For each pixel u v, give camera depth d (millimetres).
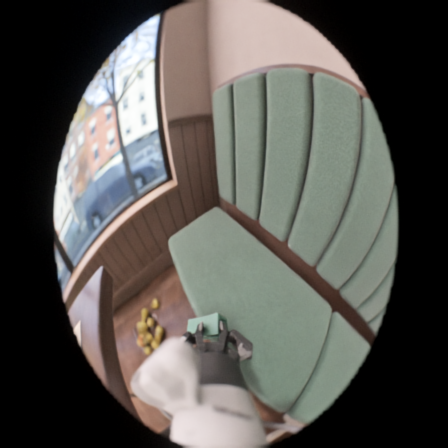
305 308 233
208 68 409
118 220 470
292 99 147
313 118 140
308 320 202
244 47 188
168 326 544
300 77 90
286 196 299
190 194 836
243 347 111
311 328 179
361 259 89
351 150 71
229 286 336
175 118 479
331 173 147
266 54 164
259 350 190
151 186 691
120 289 522
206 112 616
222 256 420
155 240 735
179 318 601
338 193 144
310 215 244
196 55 290
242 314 270
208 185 931
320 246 235
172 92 381
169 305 659
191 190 830
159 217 701
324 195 186
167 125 473
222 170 529
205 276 365
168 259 878
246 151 361
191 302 309
